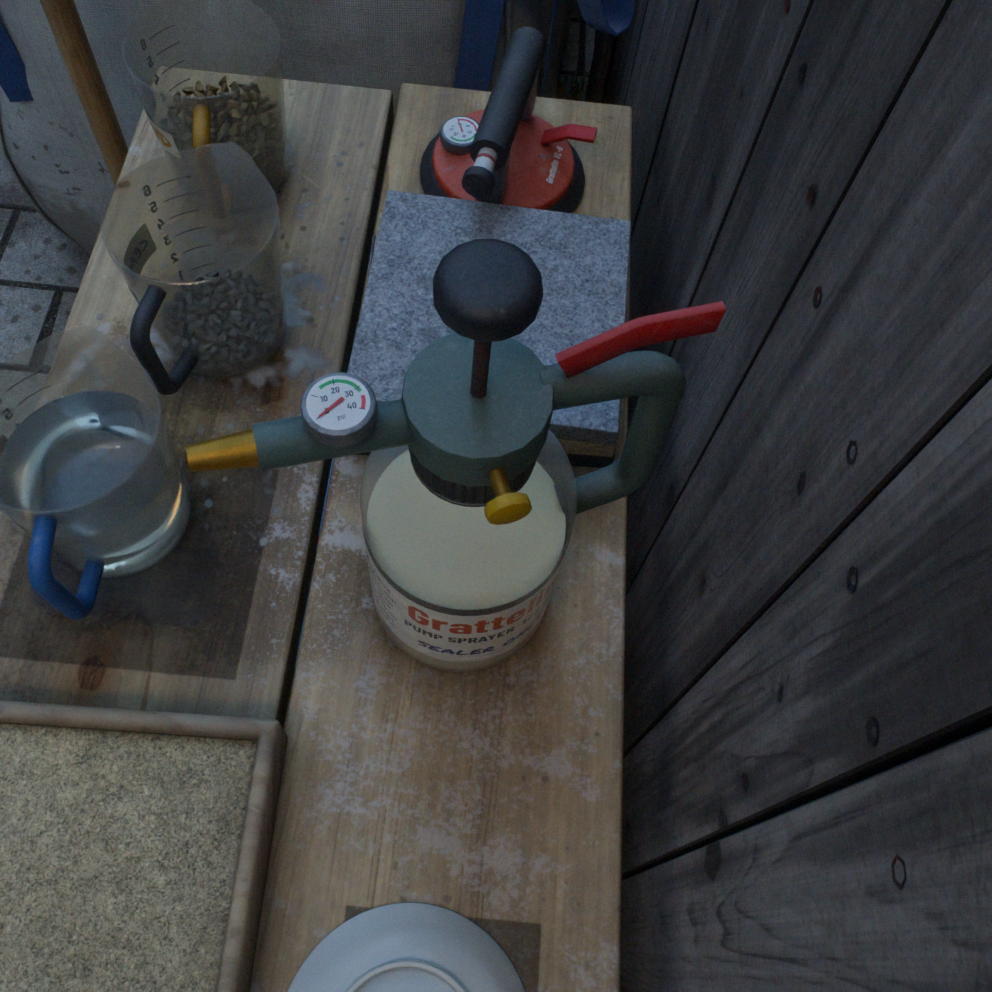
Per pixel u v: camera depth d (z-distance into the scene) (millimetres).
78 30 1003
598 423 674
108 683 630
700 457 633
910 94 352
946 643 286
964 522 283
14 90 1237
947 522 293
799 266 464
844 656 361
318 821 597
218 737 583
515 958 567
